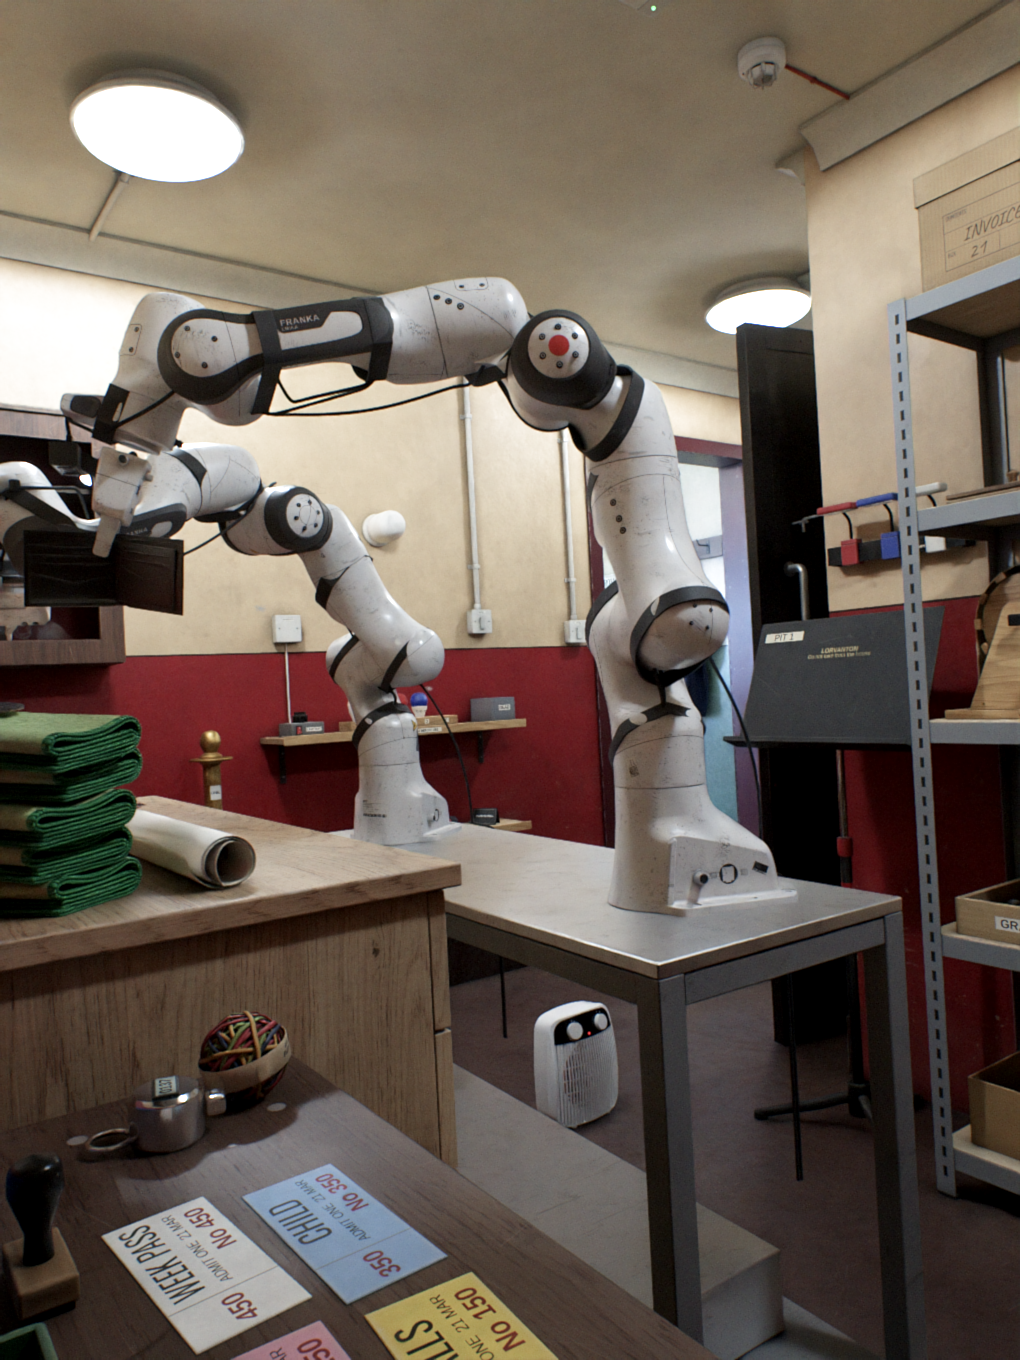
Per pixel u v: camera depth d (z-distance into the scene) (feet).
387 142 7.795
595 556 12.680
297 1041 2.612
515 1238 1.590
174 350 3.421
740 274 10.713
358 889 2.690
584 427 3.782
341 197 8.615
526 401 3.735
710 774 15.708
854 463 7.907
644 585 3.578
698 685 15.683
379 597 5.560
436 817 5.907
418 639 5.524
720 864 3.679
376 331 3.560
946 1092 6.174
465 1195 1.734
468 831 5.986
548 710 12.192
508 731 11.826
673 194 8.870
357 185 8.427
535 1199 4.433
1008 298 6.215
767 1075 8.212
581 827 12.425
